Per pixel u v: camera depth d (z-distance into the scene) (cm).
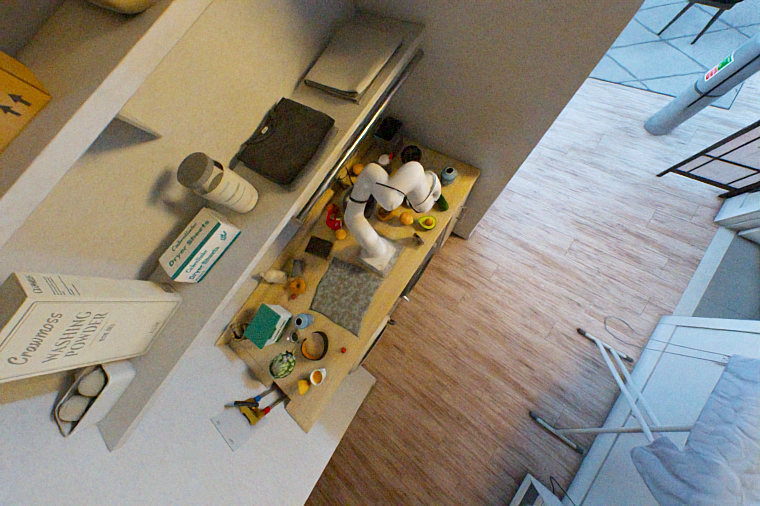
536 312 156.9
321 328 95.8
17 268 41.2
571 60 49.2
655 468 74.4
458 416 152.2
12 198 22.1
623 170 166.8
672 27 184.6
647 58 183.0
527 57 53.4
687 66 174.2
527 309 158.6
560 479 132.8
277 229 55.5
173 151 50.7
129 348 50.2
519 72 57.1
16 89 22.6
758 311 131.0
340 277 99.2
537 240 168.3
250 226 57.0
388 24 63.9
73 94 23.6
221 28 46.4
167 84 44.3
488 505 137.3
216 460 61.1
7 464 40.9
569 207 169.0
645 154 166.1
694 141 160.9
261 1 49.3
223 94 52.7
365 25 66.0
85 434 50.3
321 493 159.4
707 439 67.6
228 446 66.0
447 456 148.0
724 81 126.2
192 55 45.0
